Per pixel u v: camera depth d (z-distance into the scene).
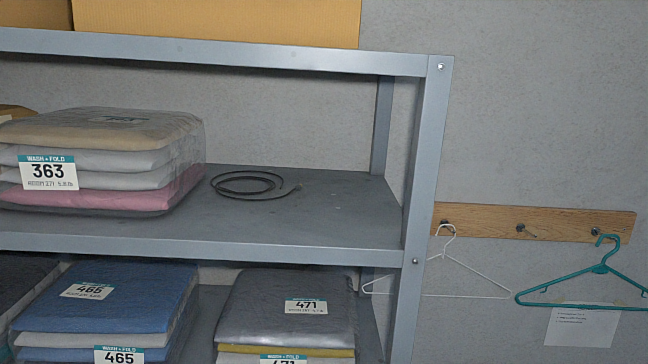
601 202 1.088
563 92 1.003
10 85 0.975
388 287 1.150
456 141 1.033
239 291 0.902
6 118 0.767
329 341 0.765
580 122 1.025
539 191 1.076
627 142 1.042
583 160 1.054
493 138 1.033
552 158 1.051
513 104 1.009
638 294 1.171
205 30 0.590
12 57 0.957
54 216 0.662
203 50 0.533
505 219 1.076
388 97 0.962
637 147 1.046
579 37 0.967
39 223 0.634
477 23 0.954
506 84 0.995
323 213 0.747
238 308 0.838
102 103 0.991
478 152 1.043
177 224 0.661
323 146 1.031
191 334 0.928
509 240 1.115
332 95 0.995
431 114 0.560
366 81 0.987
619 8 0.950
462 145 1.037
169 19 0.582
